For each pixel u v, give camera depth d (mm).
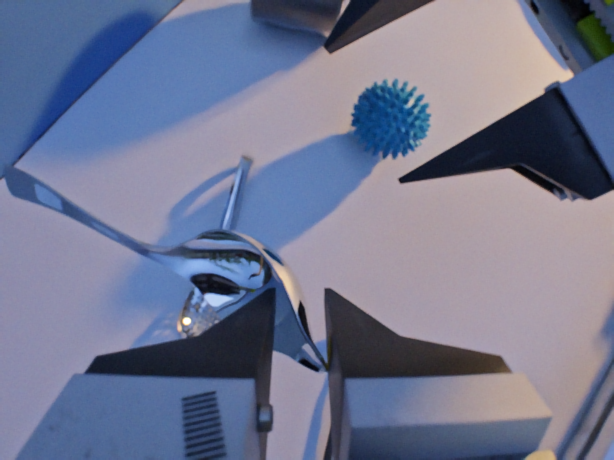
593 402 299
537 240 332
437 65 367
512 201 339
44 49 275
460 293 318
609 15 101
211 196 324
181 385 68
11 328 290
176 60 352
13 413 276
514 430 63
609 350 314
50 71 293
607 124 103
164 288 305
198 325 292
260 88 350
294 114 346
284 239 320
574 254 332
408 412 63
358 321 101
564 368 308
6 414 275
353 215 328
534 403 64
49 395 281
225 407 64
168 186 324
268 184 330
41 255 305
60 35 279
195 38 358
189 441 57
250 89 349
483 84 365
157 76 347
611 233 338
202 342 87
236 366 77
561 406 301
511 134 118
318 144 340
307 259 317
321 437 287
